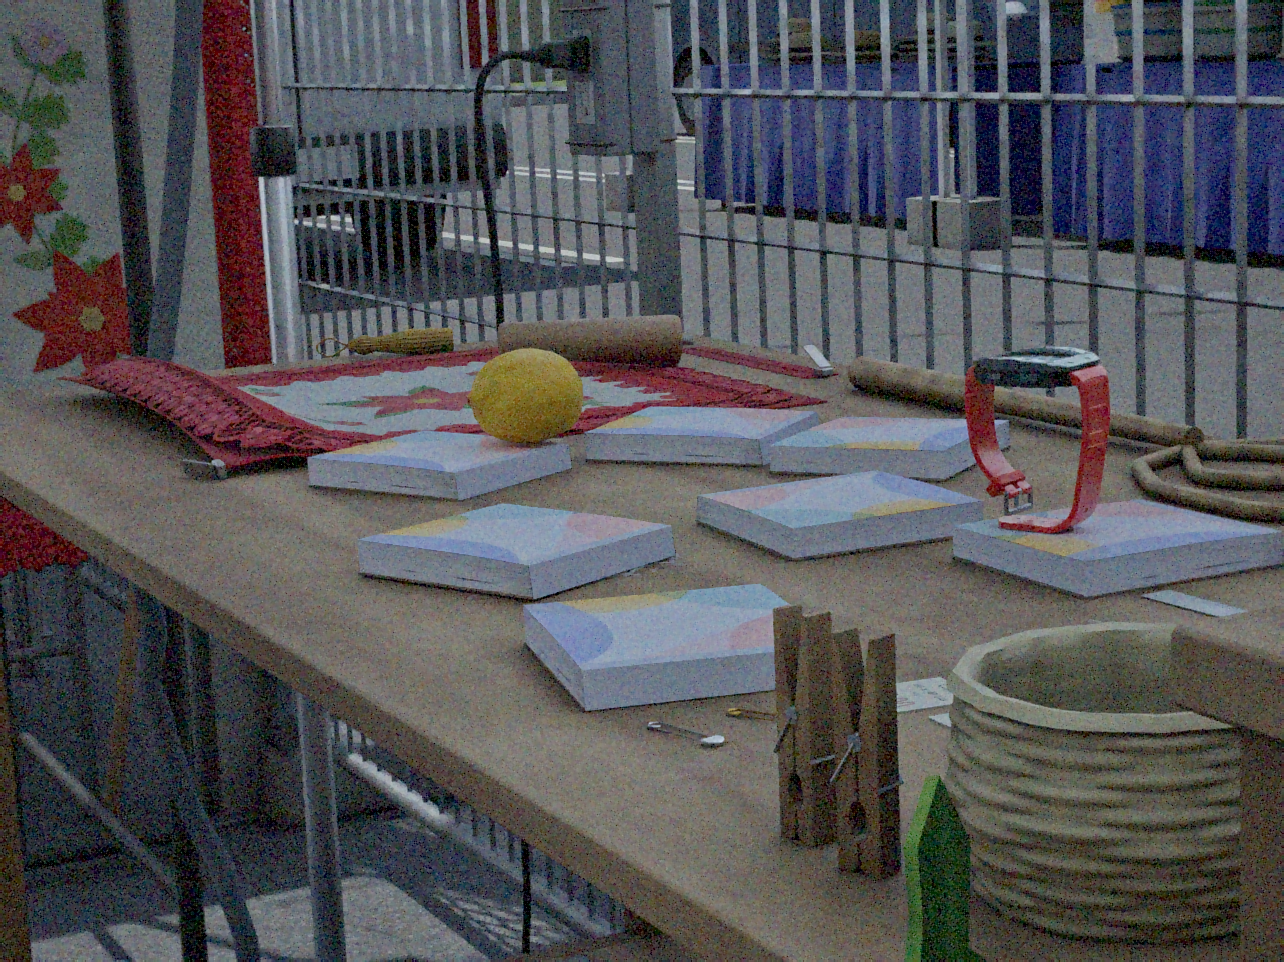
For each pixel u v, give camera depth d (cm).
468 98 258.0
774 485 126.0
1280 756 51.4
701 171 215.0
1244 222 153.4
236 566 120.0
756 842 77.0
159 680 221.7
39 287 249.4
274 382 179.7
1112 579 106.2
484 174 203.3
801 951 68.0
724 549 118.8
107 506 136.8
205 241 256.3
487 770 85.8
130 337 233.9
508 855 276.0
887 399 161.0
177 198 206.1
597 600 102.5
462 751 88.0
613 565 114.0
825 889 72.6
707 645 94.8
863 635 101.5
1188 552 107.7
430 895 308.9
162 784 359.6
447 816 289.6
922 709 90.4
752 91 204.8
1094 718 65.9
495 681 97.1
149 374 165.5
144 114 251.4
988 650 73.1
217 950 293.6
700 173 215.0
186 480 143.6
